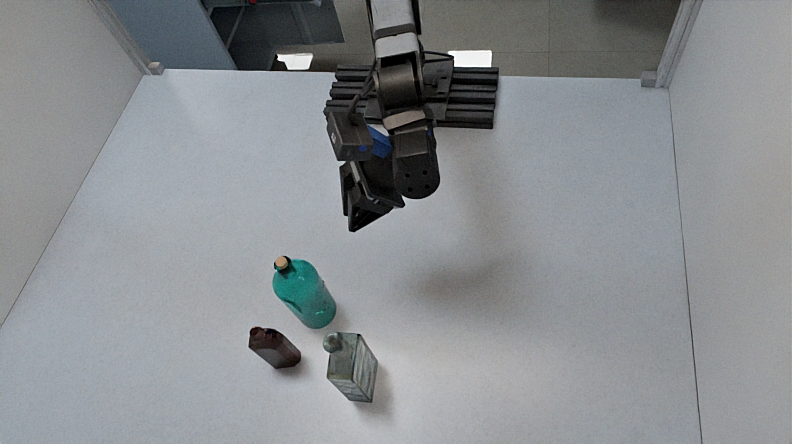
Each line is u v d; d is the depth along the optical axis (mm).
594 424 882
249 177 1261
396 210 1154
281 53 2642
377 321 1030
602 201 1093
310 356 1013
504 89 1287
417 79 755
